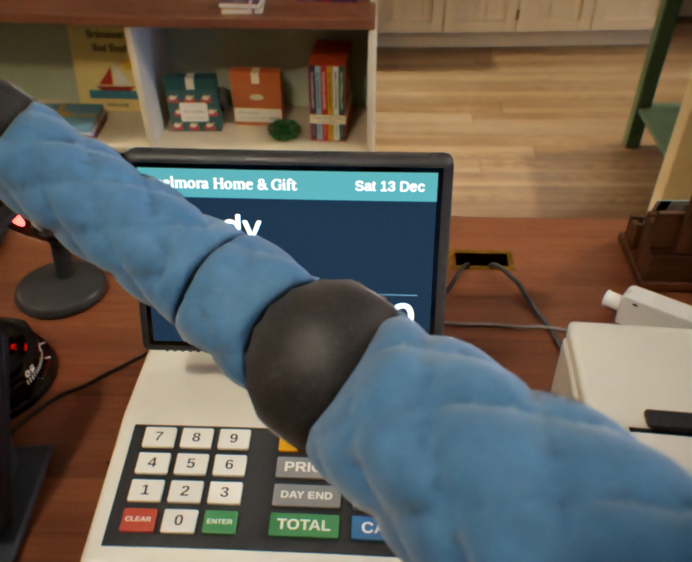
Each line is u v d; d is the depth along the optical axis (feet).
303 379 1.123
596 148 10.036
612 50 12.661
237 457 2.137
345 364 1.118
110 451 2.382
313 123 7.101
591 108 10.983
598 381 2.059
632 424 1.945
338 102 6.938
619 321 2.788
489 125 10.645
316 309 1.161
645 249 2.936
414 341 1.030
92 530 2.033
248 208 1.989
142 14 6.307
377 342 1.077
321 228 1.996
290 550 1.973
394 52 12.864
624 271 3.077
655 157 9.804
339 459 0.969
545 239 3.266
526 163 9.767
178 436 2.206
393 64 12.457
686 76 11.746
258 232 2.011
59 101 7.950
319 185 1.954
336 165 1.936
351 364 1.118
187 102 7.192
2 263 3.186
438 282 2.035
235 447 2.159
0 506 2.046
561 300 2.936
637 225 3.044
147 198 1.446
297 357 1.130
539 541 0.681
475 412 0.829
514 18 12.478
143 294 1.448
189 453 2.168
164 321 2.125
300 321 1.154
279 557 1.966
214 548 1.983
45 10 6.376
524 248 3.216
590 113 10.857
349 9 6.359
